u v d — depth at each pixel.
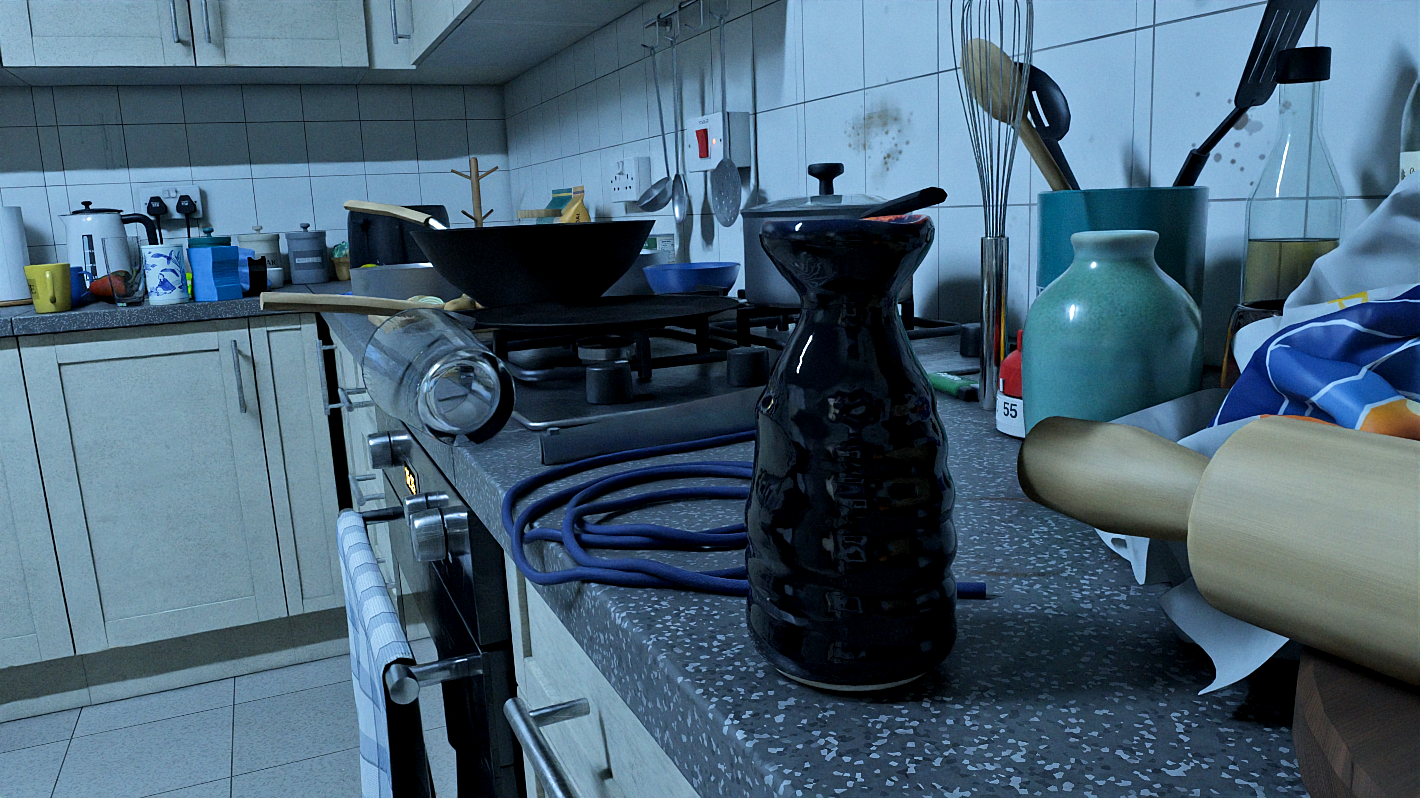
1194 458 0.255
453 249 1.022
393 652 0.756
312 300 0.788
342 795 1.834
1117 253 0.440
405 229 2.358
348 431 2.091
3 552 2.045
